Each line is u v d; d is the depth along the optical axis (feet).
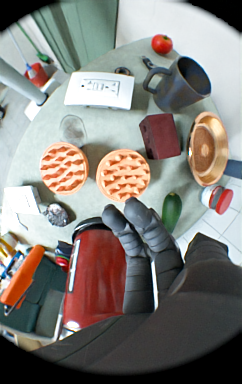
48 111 0.425
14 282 0.257
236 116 0.385
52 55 1.057
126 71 0.374
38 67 1.277
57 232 0.735
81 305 0.183
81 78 0.301
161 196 0.717
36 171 0.542
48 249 0.820
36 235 0.735
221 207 0.512
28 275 0.415
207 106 0.495
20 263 1.025
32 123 0.427
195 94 0.238
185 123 0.546
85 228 0.647
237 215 0.524
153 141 0.429
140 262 0.199
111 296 0.241
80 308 0.171
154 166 0.632
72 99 0.340
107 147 0.561
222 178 0.768
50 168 0.391
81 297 0.217
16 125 2.316
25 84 0.787
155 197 0.712
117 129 0.531
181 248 0.843
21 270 0.400
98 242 0.516
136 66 0.374
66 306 0.177
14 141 2.530
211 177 0.644
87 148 0.548
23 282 0.324
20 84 0.691
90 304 0.193
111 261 0.417
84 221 0.678
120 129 0.532
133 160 0.427
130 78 0.329
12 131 2.350
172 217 0.608
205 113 0.407
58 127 0.476
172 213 0.598
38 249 0.715
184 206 0.792
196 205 0.819
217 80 0.294
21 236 0.731
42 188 0.588
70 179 0.422
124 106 0.386
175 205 0.582
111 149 0.567
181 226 0.889
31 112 1.670
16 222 0.644
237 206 0.568
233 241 0.427
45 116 0.432
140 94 0.461
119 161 0.423
